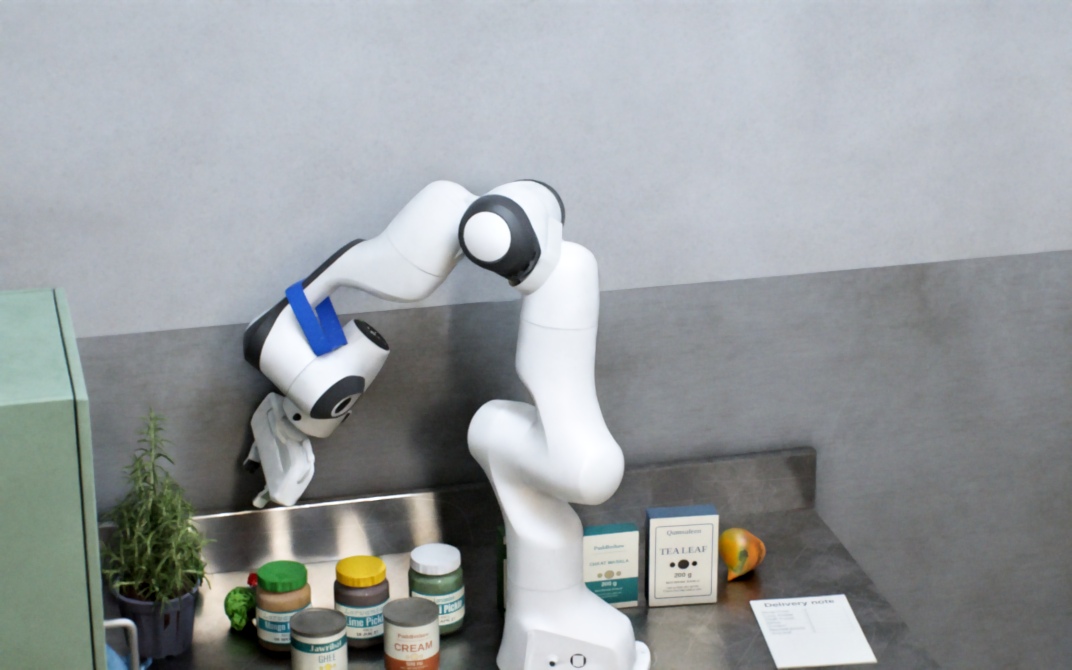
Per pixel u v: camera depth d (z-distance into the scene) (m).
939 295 4.245
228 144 3.867
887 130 4.119
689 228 4.097
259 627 3.832
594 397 3.644
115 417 3.977
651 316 4.134
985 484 4.396
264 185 3.903
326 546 4.108
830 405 4.270
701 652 3.837
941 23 4.075
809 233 4.150
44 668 2.960
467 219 3.548
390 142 3.927
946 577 4.444
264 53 3.831
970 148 4.165
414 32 3.875
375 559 3.860
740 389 4.219
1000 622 4.503
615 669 3.739
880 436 4.313
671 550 3.940
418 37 3.879
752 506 4.268
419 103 3.916
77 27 3.750
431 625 3.720
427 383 4.082
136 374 3.960
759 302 4.171
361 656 3.827
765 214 4.120
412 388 4.079
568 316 3.587
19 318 3.078
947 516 4.400
